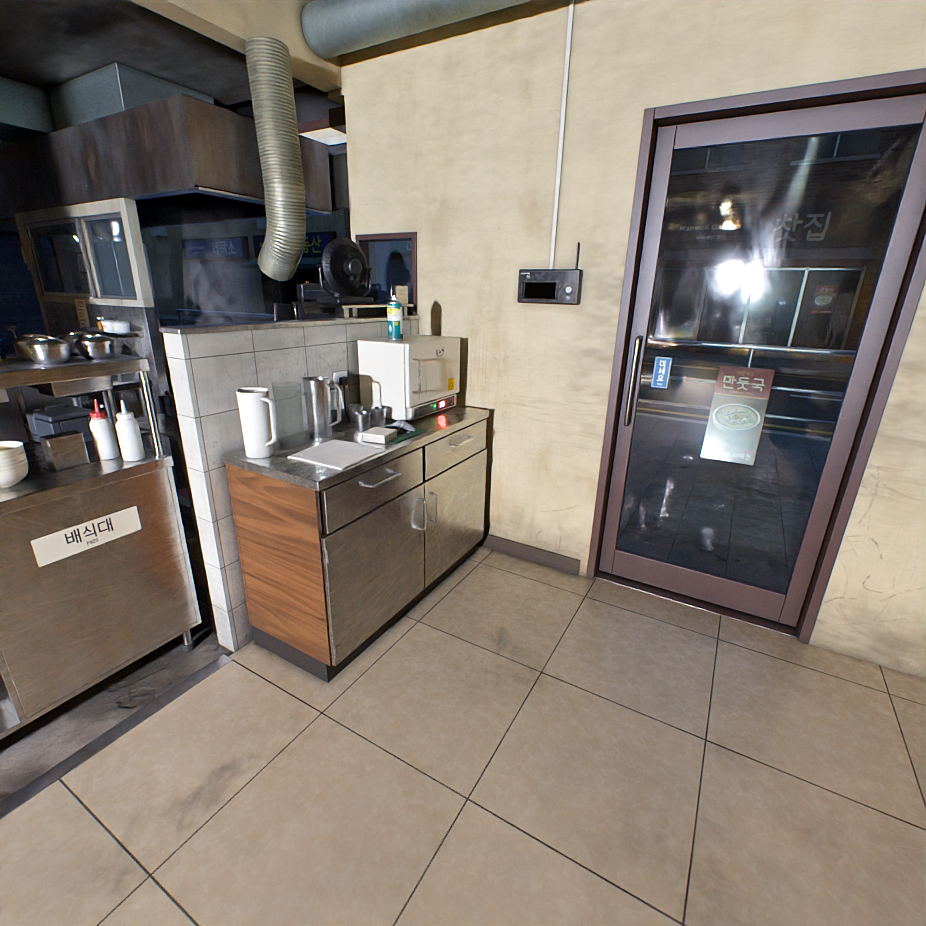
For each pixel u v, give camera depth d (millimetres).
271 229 2306
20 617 1441
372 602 1921
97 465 1628
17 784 1446
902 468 1785
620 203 2009
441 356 2327
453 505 2364
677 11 1742
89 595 1596
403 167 2457
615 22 1844
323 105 3066
